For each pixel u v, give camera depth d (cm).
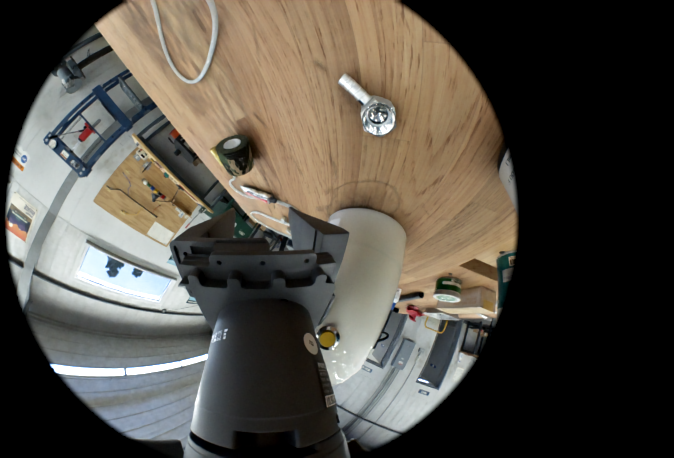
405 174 8.1
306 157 15.2
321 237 7.1
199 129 22.1
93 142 72.1
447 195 5.4
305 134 12.4
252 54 6.7
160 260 193.5
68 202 63.4
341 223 16.5
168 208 185.3
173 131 137.5
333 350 7.9
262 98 11.0
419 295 24.3
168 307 220.0
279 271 5.4
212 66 8.9
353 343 7.7
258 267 5.4
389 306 9.0
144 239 164.9
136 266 154.0
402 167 7.9
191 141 28.4
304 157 15.4
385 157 8.6
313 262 5.4
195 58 8.2
